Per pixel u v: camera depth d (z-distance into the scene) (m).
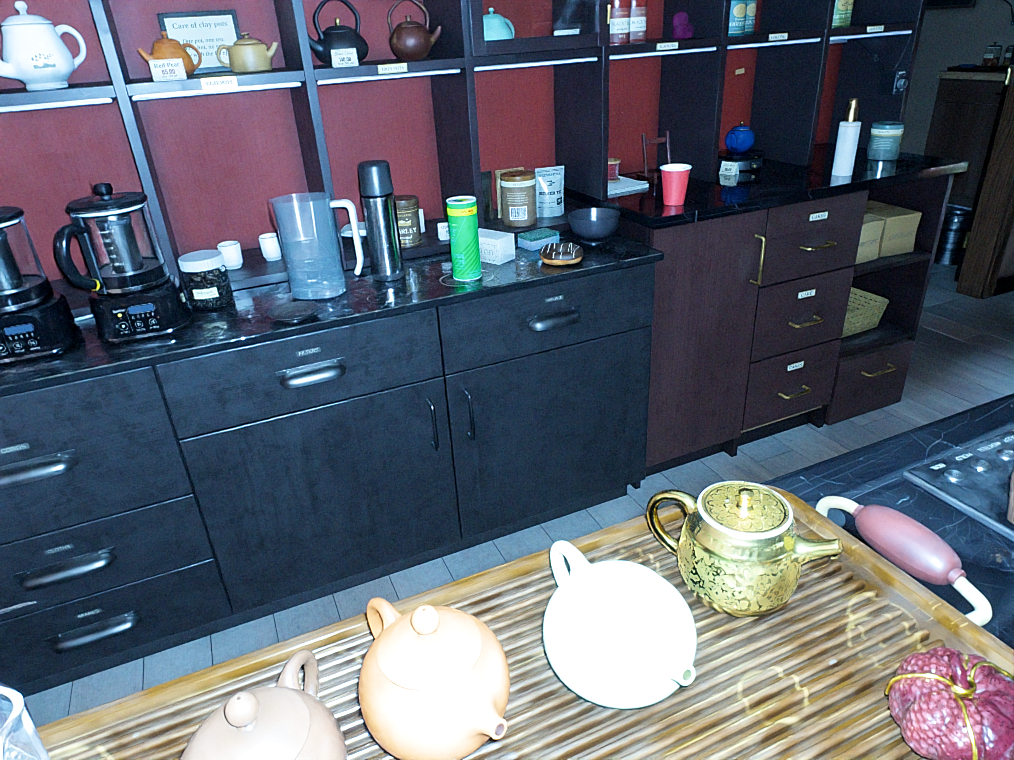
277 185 1.821
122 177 1.672
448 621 0.427
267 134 1.762
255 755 0.358
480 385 1.655
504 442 1.755
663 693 0.430
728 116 2.304
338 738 0.392
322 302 1.516
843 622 0.508
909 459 0.775
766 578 0.489
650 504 0.554
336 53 1.534
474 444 1.719
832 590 0.543
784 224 1.919
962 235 3.676
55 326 1.321
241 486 1.508
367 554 1.722
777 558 0.487
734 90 2.273
